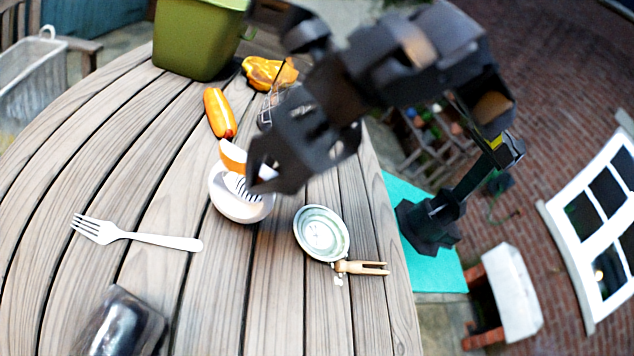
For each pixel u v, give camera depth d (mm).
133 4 1506
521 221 1536
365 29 120
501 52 2046
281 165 112
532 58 1592
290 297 260
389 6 2077
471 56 95
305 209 340
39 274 100
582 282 788
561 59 1209
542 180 1419
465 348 1208
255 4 120
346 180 484
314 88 147
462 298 1624
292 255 302
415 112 2574
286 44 128
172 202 254
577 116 1092
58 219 146
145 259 195
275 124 102
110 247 177
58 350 73
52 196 151
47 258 116
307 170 109
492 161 309
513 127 1825
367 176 542
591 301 637
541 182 1426
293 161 109
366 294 318
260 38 1781
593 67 820
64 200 162
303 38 125
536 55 1534
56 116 195
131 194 226
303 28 122
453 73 106
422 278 517
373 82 122
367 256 372
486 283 1654
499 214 1785
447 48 101
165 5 290
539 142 1503
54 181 165
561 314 856
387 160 2503
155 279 189
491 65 109
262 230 303
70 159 193
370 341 266
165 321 169
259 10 122
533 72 1594
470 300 1673
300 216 333
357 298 306
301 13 119
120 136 259
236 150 206
